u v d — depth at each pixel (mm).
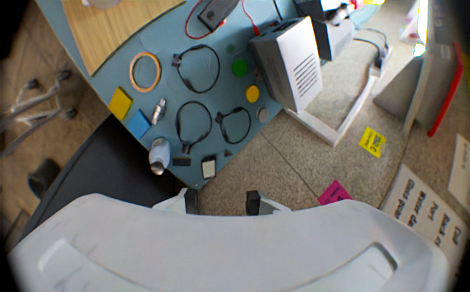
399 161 172
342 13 234
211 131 434
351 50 469
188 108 372
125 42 218
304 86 310
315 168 332
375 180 205
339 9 239
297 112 341
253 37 347
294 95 310
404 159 162
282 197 347
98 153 291
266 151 470
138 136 328
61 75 374
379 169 208
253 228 53
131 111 301
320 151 347
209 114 398
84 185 200
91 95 649
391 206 151
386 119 237
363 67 376
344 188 254
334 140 318
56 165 591
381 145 224
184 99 356
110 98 256
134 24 204
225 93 397
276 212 77
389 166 190
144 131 331
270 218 59
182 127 389
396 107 203
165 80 311
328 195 272
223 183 502
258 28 338
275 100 432
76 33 126
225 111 423
